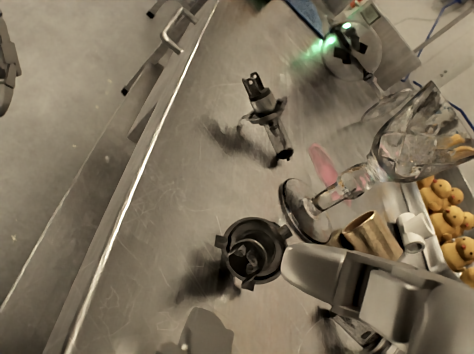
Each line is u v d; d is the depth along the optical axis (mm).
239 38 478
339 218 393
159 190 229
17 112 1177
